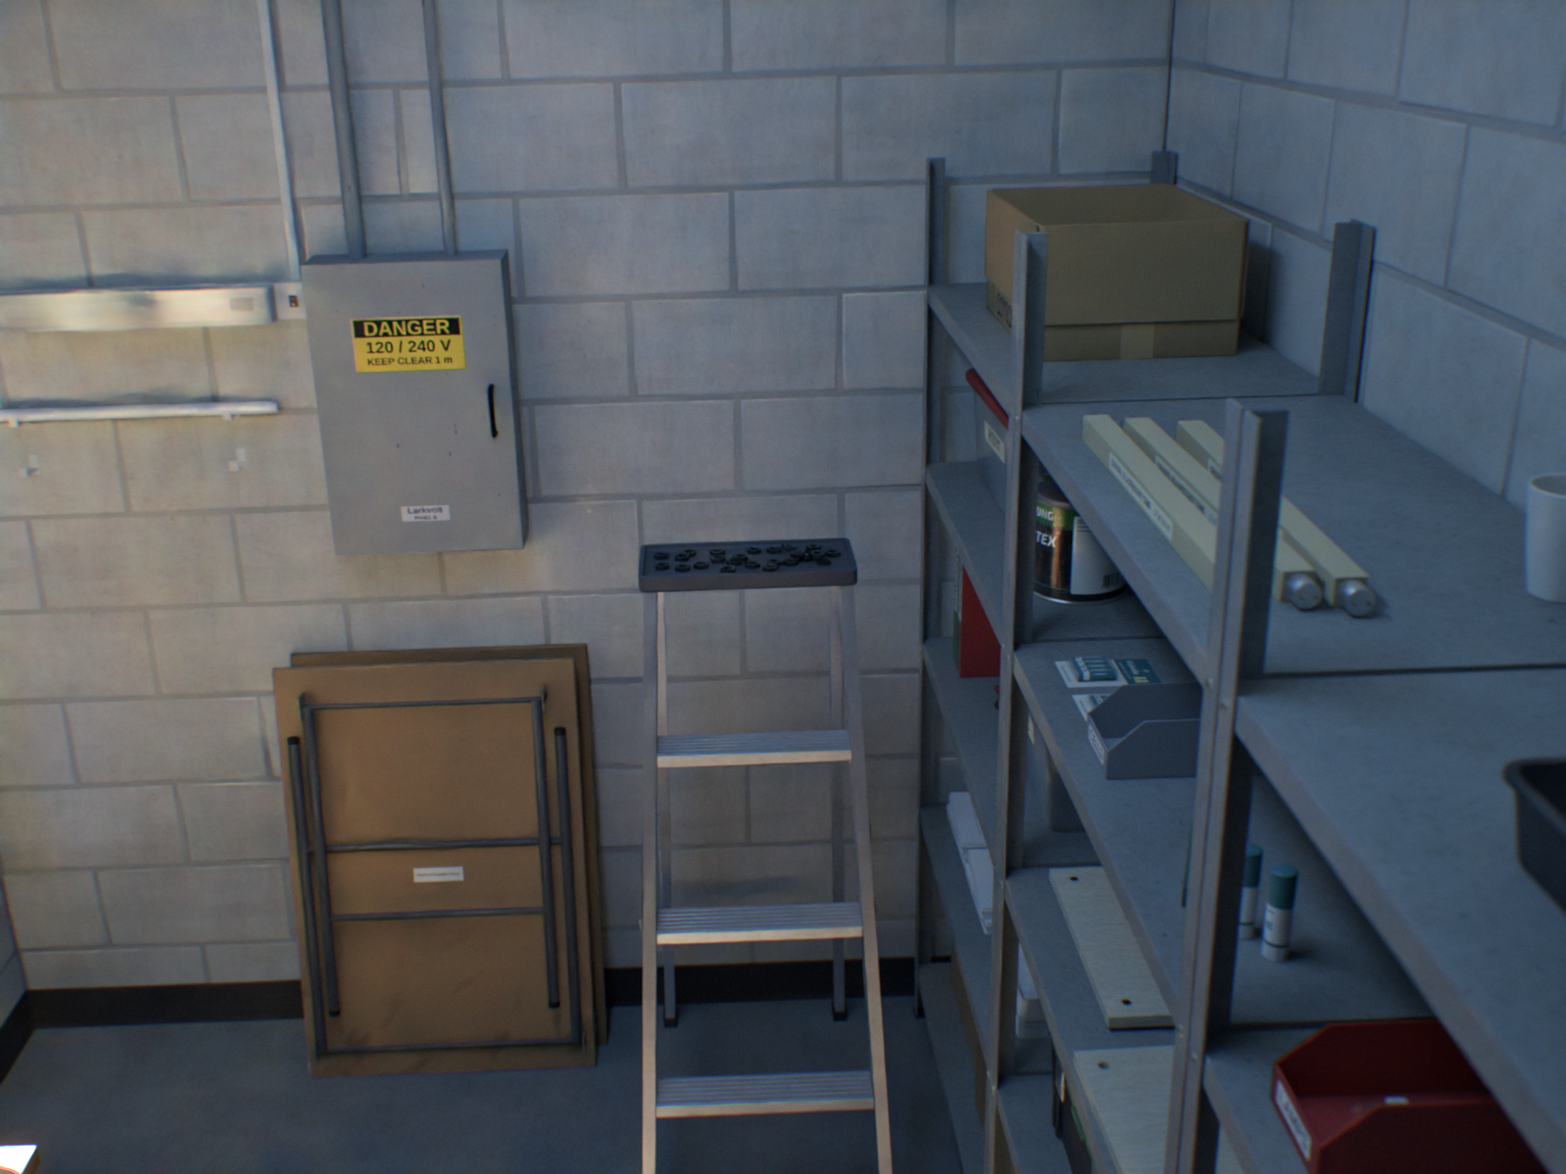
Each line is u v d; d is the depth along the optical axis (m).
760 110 2.951
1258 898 1.657
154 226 2.998
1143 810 1.834
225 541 3.218
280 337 3.076
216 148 2.951
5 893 3.489
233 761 3.389
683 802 3.450
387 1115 3.294
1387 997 1.494
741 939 2.811
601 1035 3.482
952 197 3.016
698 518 3.226
